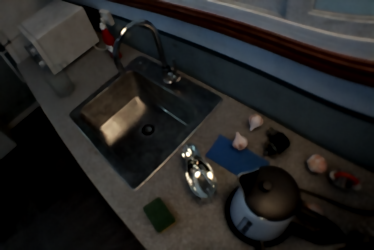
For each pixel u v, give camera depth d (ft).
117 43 2.439
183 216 1.988
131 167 3.161
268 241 1.553
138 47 4.110
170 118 3.530
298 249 1.492
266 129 2.289
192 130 2.620
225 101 2.747
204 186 2.076
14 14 4.957
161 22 3.007
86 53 4.592
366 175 1.661
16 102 8.167
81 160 2.846
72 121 3.389
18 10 4.978
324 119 1.754
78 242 4.711
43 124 8.007
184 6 2.417
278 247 1.536
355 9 1.187
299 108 1.941
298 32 1.507
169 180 2.305
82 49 4.494
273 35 1.682
